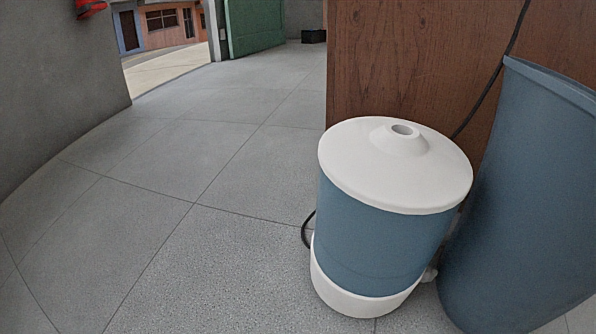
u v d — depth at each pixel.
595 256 0.079
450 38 0.264
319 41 2.799
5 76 0.398
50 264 0.312
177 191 0.528
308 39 2.697
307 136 0.727
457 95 0.307
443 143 0.220
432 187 0.168
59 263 0.321
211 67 1.762
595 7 0.114
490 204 0.196
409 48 0.293
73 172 0.605
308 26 3.144
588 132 0.078
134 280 0.328
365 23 0.291
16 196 0.482
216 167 0.606
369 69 0.329
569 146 0.096
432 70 0.300
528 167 0.140
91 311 0.260
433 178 0.174
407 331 0.263
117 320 0.260
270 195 0.514
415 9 0.258
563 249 0.107
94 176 0.583
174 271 0.353
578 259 0.093
